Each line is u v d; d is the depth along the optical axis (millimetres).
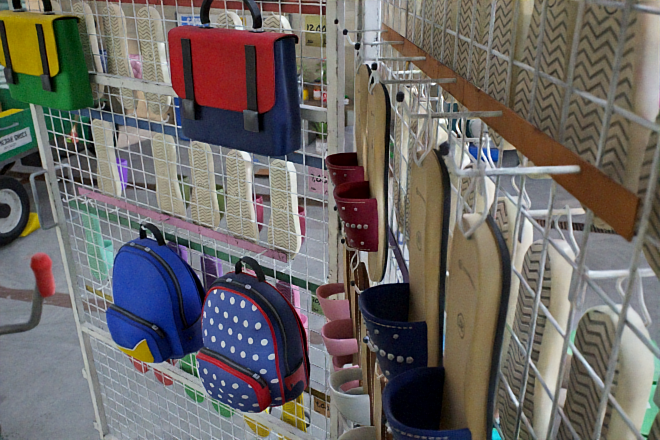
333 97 1160
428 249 472
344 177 854
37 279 351
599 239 4119
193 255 3942
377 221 742
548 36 446
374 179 732
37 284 353
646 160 332
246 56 1131
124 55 1552
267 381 1389
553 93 442
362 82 810
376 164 722
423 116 459
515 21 441
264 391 1391
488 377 370
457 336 399
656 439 333
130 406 2640
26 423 2549
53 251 4008
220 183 5155
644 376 369
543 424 504
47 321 3251
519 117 432
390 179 2971
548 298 465
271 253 1443
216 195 1553
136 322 1546
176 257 1559
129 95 1589
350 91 6092
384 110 694
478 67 610
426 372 441
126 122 1601
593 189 332
